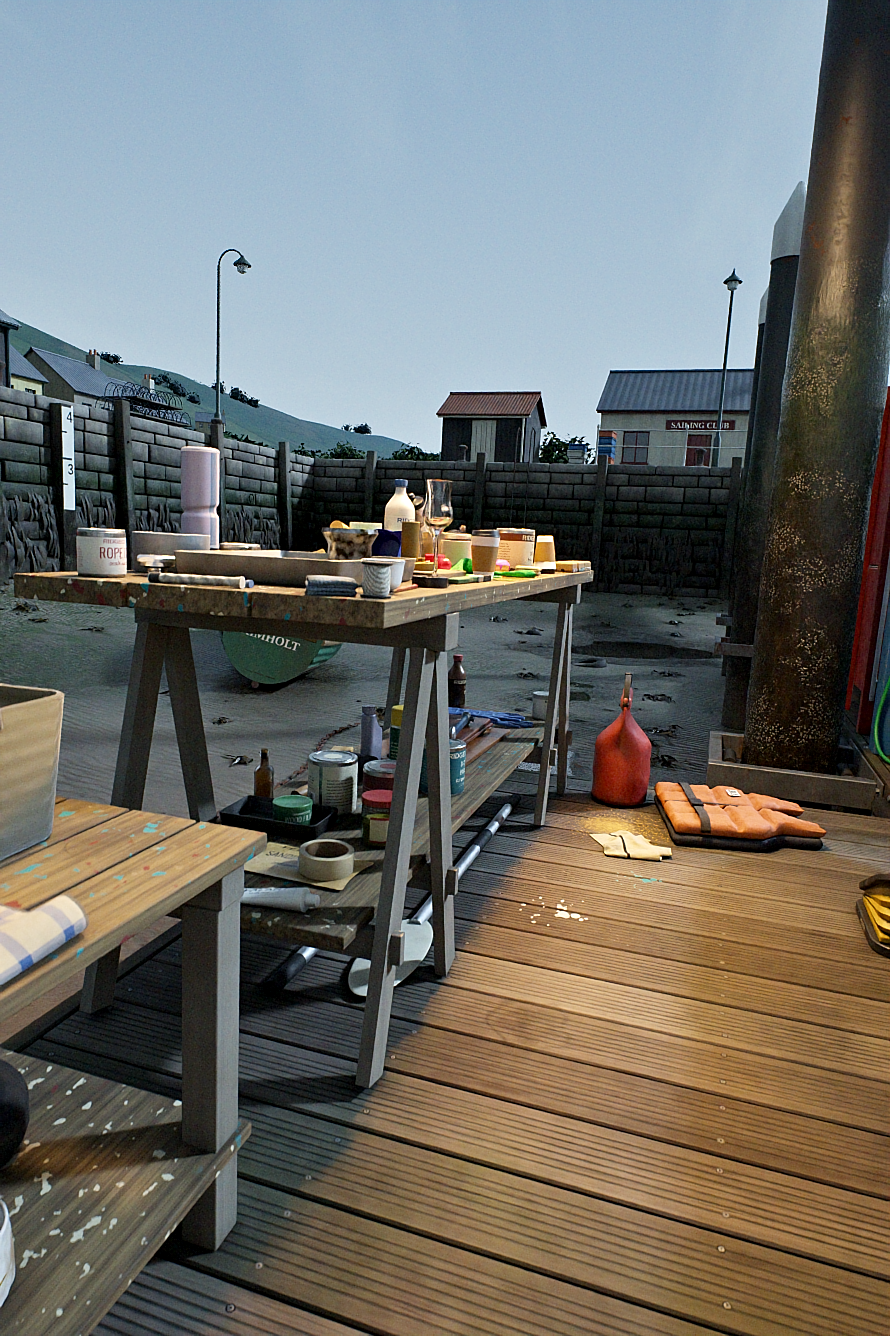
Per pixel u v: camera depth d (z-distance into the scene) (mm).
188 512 1620
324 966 1732
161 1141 1029
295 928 1319
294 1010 1569
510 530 2330
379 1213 1110
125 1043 1443
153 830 1014
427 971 1734
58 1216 911
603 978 1741
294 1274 1012
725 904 2140
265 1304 971
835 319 3470
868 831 2769
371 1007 1342
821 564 3607
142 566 1476
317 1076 1382
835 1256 1077
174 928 1864
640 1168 1213
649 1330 963
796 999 1697
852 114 3363
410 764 1367
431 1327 953
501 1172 1193
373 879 1518
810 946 1930
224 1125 1026
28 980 673
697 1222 1122
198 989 988
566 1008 1622
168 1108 1088
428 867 1651
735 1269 1051
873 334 3458
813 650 3668
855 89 3348
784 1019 1622
